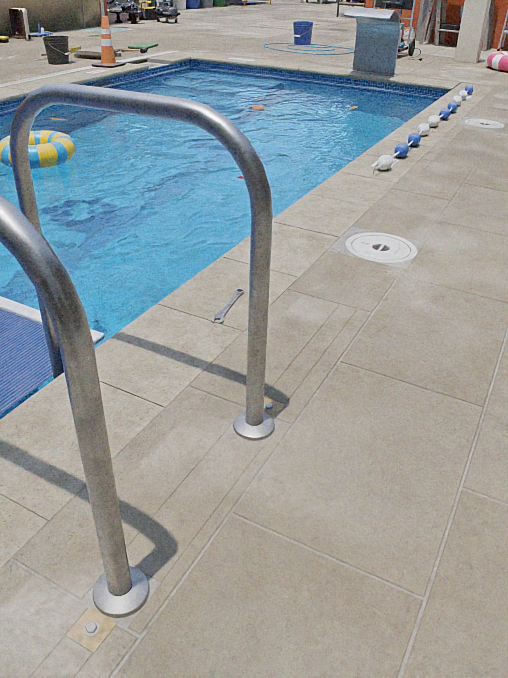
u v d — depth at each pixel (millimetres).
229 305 1828
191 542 1101
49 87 1160
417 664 910
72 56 6330
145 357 1596
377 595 1014
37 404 1419
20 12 7440
